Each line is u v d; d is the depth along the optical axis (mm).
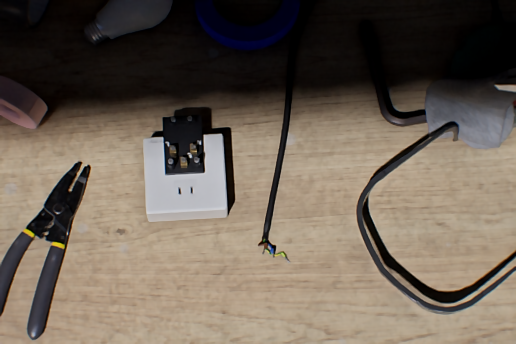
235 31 1439
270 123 1431
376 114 1436
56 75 1446
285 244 1387
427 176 1414
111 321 1358
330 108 1438
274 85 1445
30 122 1389
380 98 1429
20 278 1371
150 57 1454
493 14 1460
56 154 1416
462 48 1434
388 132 1430
